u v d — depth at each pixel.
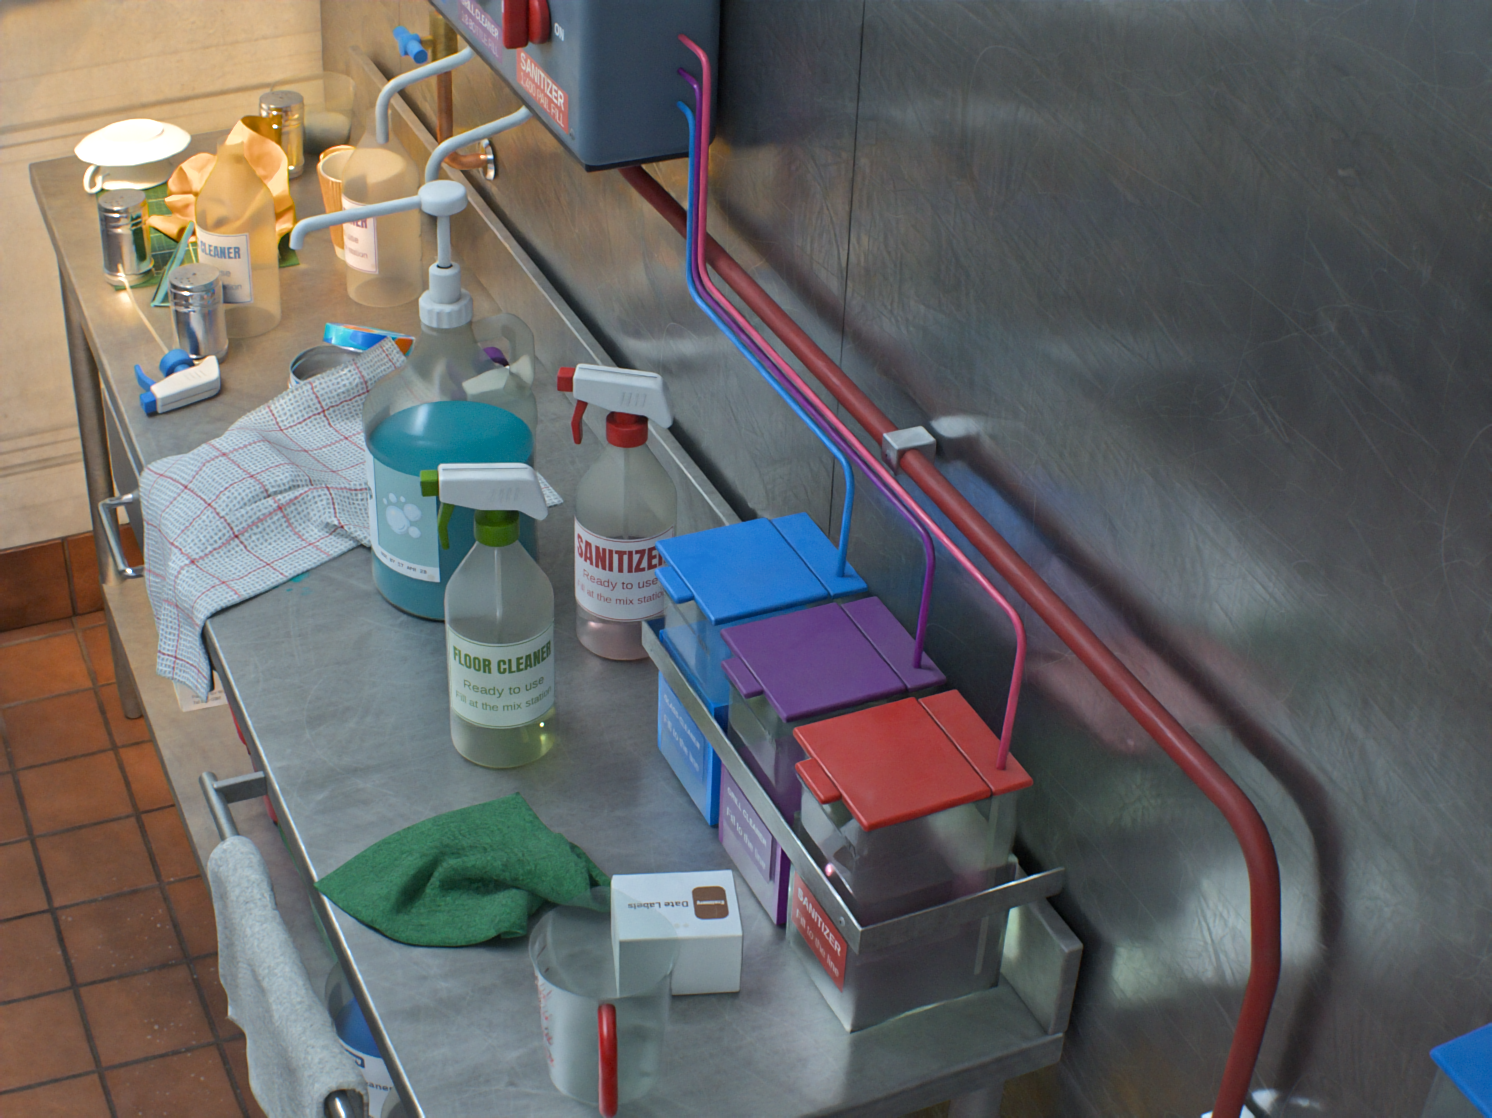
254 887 1.696
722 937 1.586
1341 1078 1.286
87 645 3.418
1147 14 1.259
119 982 2.809
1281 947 1.325
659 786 1.814
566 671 1.939
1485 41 0.999
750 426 1.946
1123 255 1.340
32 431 3.284
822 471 1.825
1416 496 1.124
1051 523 1.492
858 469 1.759
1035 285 1.446
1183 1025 1.453
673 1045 1.572
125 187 2.718
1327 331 1.167
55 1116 2.604
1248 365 1.242
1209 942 1.403
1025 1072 1.600
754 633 1.642
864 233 1.663
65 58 3.001
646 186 1.944
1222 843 1.367
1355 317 1.142
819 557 1.734
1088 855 1.533
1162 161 1.279
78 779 3.147
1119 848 1.491
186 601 2.016
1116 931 1.516
